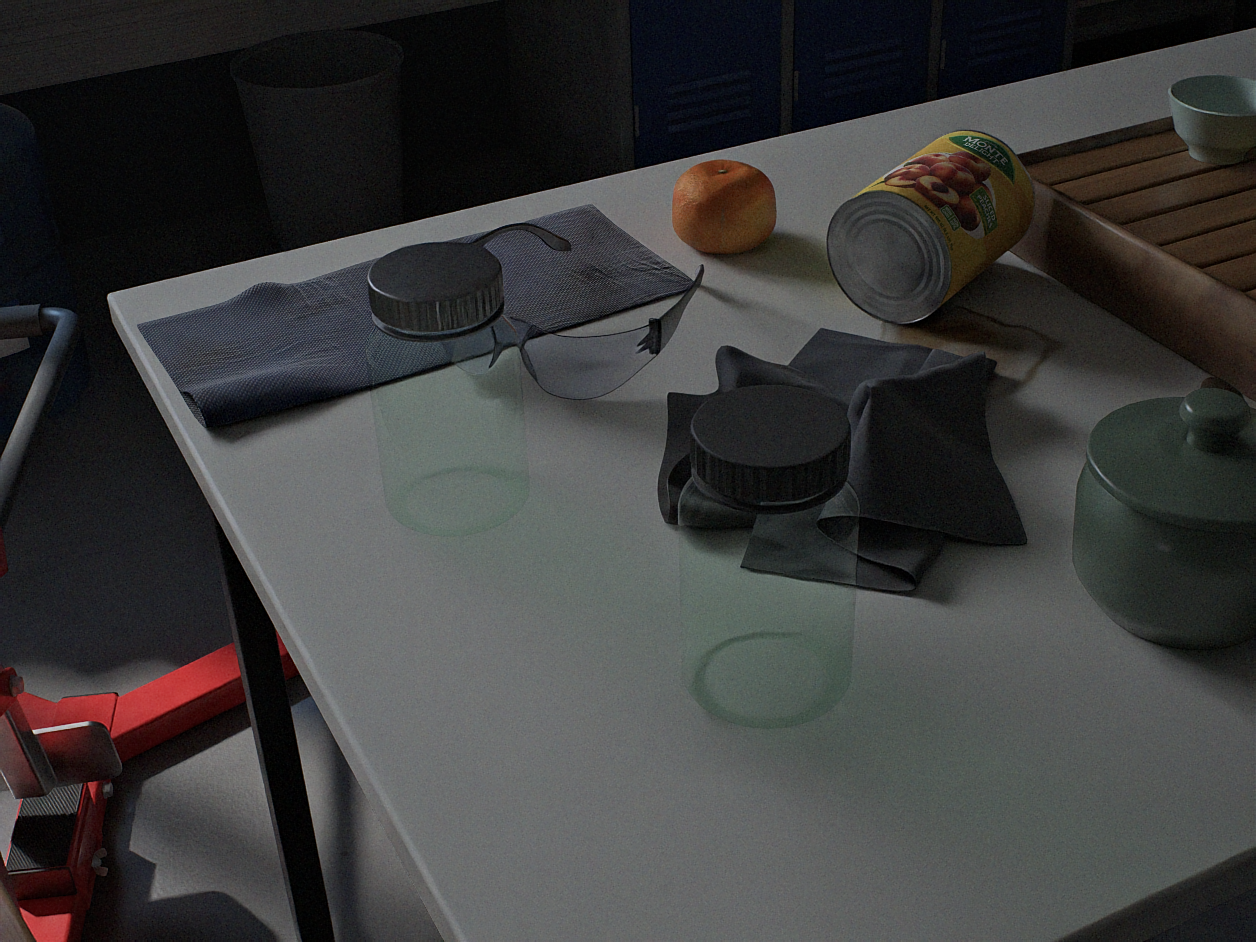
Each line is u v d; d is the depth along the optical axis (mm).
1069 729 642
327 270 995
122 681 1836
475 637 701
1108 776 620
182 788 1692
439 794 624
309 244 2683
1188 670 668
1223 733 637
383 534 766
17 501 2142
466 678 679
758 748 639
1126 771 622
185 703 1744
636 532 761
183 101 2759
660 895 579
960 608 707
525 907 577
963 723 647
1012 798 612
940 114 1169
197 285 984
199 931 1534
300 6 2772
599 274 973
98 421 2302
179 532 2072
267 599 739
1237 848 588
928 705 656
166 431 2274
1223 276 852
